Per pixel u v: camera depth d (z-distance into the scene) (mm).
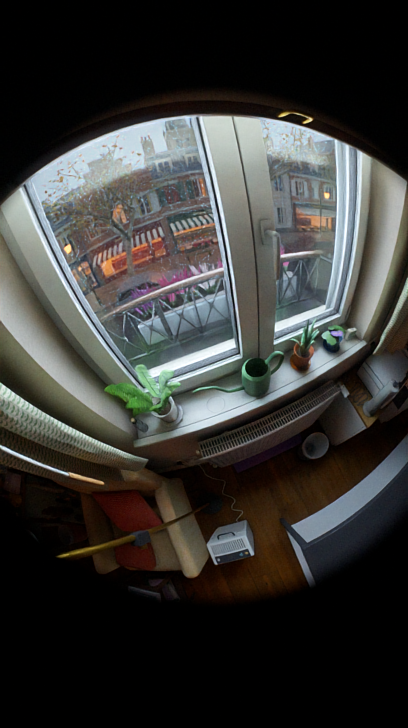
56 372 339
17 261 213
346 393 799
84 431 522
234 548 532
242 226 370
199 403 740
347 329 837
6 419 138
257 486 1119
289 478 1101
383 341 569
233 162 241
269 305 576
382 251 430
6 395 147
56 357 355
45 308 333
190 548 509
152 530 334
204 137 190
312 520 665
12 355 228
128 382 564
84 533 747
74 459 342
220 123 160
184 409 731
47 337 333
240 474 1221
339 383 855
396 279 510
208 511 1011
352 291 668
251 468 1240
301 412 786
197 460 1222
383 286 504
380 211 333
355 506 612
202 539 682
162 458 978
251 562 624
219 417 685
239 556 487
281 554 626
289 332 748
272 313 605
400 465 641
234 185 287
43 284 282
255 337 661
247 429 804
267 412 886
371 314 638
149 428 691
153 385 581
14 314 215
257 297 549
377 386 770
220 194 299
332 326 761
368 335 771
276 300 572
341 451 1108
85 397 437
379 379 748
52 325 364
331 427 1160
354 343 768
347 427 943
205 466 1316
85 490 654
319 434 1081
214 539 631
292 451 1257
